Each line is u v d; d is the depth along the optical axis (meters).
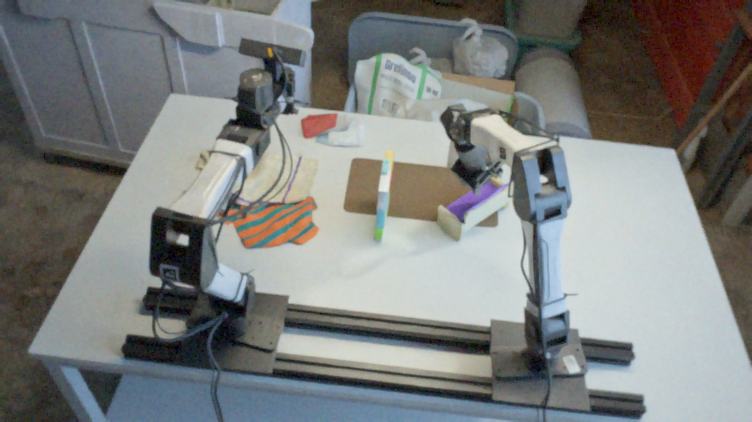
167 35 2.080
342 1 3.866
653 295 1.515
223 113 1.894
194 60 2.137
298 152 1.786
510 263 1.556
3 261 2.323
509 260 1.563
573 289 1.512
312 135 1.830
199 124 1.850
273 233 1.540
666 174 1.834
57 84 2.347
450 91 2.524
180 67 2.163
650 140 3.100
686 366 1.380
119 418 1.700
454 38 2.856
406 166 1.778
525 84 2.895
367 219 1.628
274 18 1.961
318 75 3.295
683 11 3.288
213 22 1.983
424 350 1.367
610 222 1.679
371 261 1.531
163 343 1.289
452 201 1.692
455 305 1.456
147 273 1.460
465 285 1.499
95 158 2.578
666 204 1.744
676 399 1.322
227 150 1.064
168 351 1.277
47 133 2.553
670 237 1.655
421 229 1.616
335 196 1.679
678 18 3.343
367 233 1.594
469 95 2.524
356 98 2.527
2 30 2.214
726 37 2.779
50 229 2.446
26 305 2.197
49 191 2.582
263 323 1.321
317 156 1.786
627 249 1.615
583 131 2.676
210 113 1.890
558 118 2.629
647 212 1.716
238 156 1.058
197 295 1.378
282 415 1.740
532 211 1.116
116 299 1.404
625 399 1.274
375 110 2.436
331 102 3.132
